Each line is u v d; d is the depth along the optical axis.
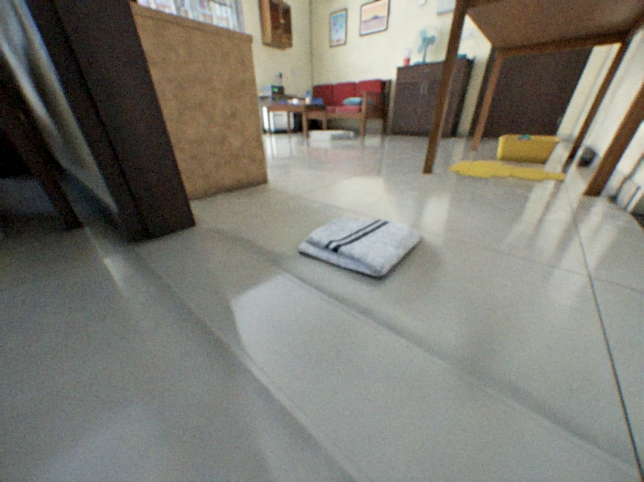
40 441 0.230
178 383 0.279
